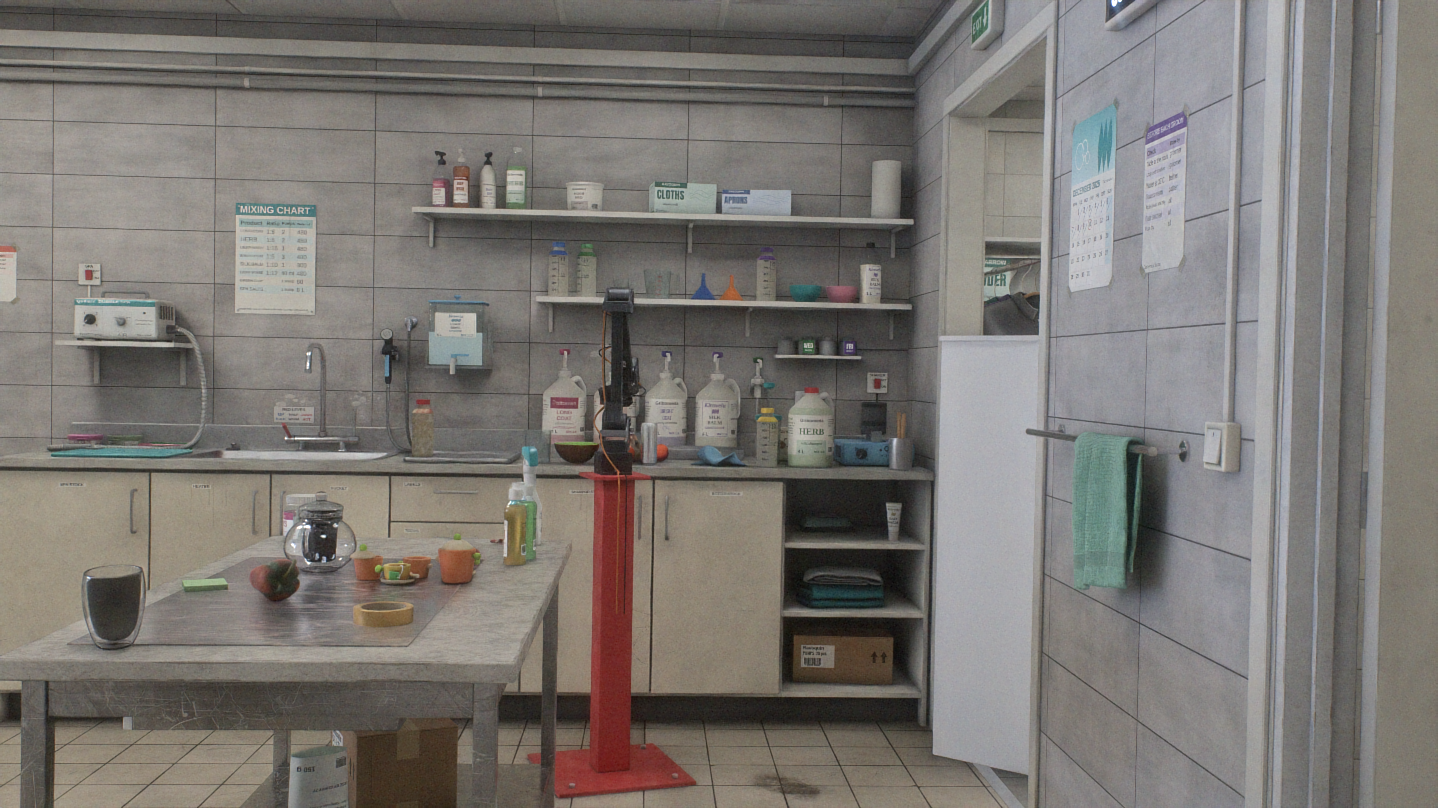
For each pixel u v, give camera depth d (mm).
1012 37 3702
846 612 4611
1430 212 2043
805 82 5138
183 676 1917
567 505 4533
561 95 5049
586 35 5092
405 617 2193
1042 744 3344
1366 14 2072
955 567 4239
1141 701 2684
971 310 4526
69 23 4994
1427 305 2046
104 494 4455
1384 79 2059
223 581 2529
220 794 3768
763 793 3862
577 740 4374
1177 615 2510
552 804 3287
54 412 5026
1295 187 2082
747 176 5136
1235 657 2261
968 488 4209
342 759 2742
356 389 5081
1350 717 2099
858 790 3907
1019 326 4797
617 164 5110
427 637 2106
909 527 4897
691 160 5123
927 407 4798
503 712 4619
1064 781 3165
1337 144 2063
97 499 4454
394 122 5063
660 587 4556
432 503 4510
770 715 4667
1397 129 2034
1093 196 3026
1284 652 2092
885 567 5188
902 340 5182
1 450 5020
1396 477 2048
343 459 4958
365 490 4498
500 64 5078
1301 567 2089
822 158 5149
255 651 1982
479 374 5103
